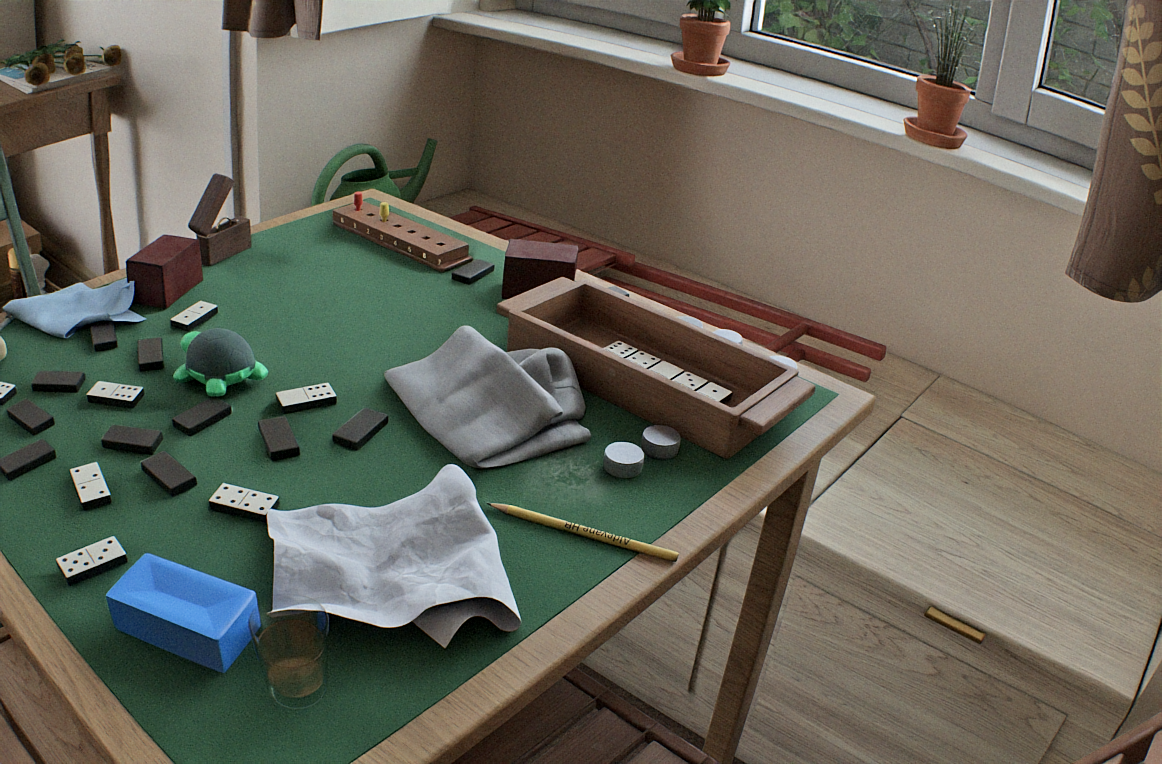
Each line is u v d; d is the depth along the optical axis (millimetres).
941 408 1500
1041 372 1480
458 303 1058
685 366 969
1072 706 1028
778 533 1024
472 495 711
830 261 1672
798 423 905
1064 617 1084
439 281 1102
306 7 1384
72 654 579
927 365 1617
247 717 558
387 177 1803
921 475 1333
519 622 649
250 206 1769
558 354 899
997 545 1204
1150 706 959
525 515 749
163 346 931
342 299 1046
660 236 1889
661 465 830
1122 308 1351
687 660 1424
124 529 693
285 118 1713
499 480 793
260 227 1206
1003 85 1404
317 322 997
